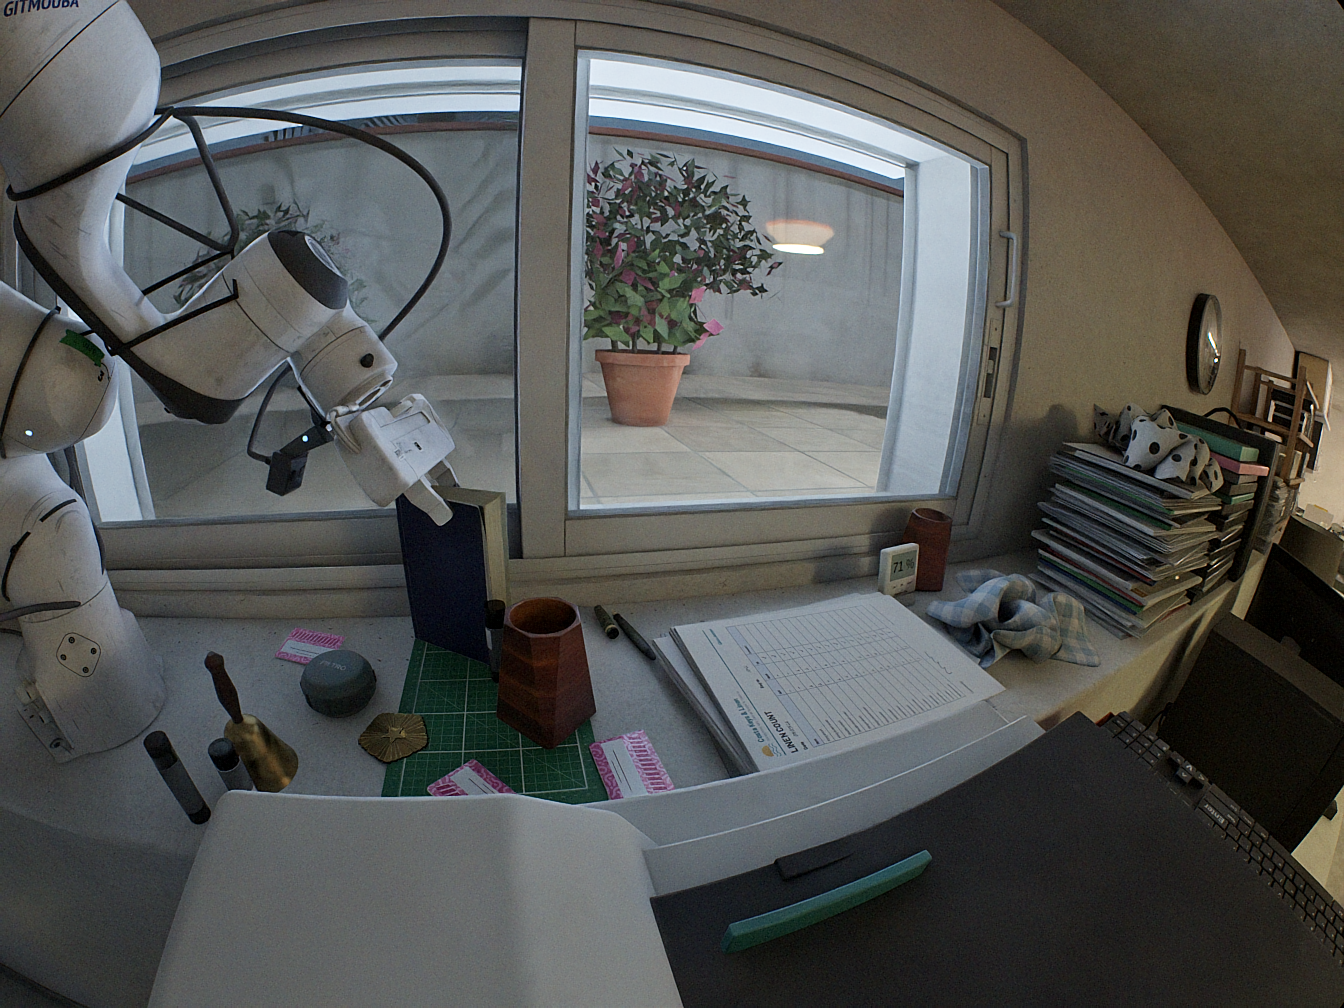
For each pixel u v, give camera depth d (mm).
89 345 256
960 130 525
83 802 253
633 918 134
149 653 412
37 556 264
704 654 488
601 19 415
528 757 402
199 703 406
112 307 227
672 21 426
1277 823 221
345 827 142
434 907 119
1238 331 854
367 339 429
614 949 119
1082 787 144
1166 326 732
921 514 697
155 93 158
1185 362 795
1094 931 85
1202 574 526
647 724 448
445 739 414
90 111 123
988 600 524
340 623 575
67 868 240
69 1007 399
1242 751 341
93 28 94
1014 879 120
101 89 120
